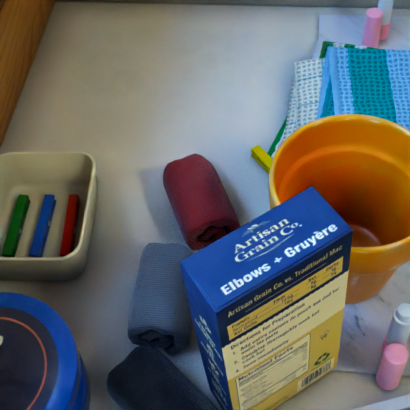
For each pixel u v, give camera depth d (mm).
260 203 729
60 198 744
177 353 634
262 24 899
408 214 622
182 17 917
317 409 595
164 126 802
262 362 506
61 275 670
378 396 599
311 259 440
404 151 610
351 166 645
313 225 449
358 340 627
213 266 439
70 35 909
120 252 703
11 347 578
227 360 473
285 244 443
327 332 537
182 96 829
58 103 835
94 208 721
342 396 601
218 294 426
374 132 618
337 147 635
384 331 631
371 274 580
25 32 851
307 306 482
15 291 683
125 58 876
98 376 625
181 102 824
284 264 434
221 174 755
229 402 538
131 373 568
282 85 830
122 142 791
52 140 800
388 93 751
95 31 911
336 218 450
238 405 542
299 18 901
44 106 834
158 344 617
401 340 584
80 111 825
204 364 560
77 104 832
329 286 481
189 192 675
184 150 779
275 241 445
